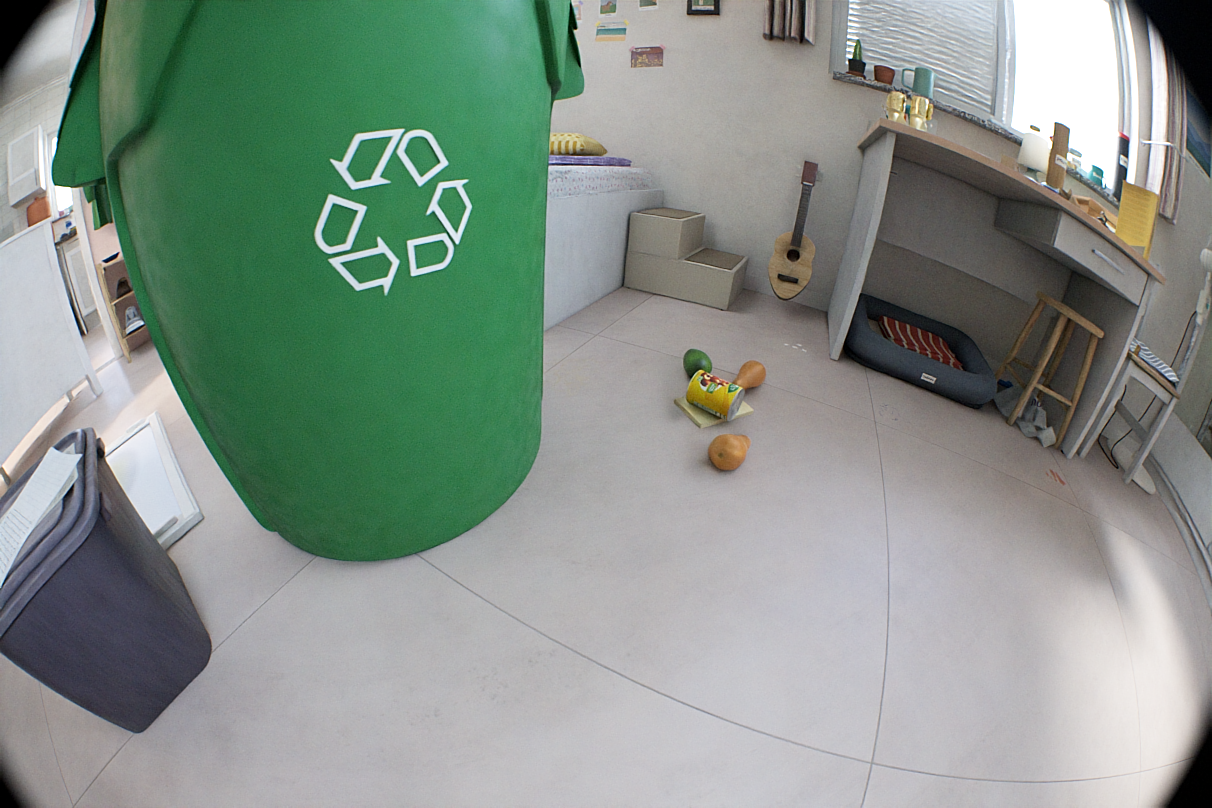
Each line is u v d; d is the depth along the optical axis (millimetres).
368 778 281
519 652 432
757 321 1333
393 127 241
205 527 504
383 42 190
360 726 328
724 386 784
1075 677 262
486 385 467
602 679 410
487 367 456
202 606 390
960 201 947
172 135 147
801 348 1175
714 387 789
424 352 377
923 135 623
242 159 189
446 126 271
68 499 179
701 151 1423
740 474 700
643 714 375
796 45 979
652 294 1485
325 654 390
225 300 249
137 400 808
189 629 308
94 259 798
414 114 245
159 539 437
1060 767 158
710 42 1121
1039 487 656
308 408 338
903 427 848
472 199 333
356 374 342
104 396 821
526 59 300
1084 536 500
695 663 426
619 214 1308
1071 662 288
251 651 364
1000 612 416
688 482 680
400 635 431
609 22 1220
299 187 226
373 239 285
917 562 525
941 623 428
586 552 558
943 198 982
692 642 449
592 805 291
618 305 1363
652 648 443
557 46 321
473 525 566
